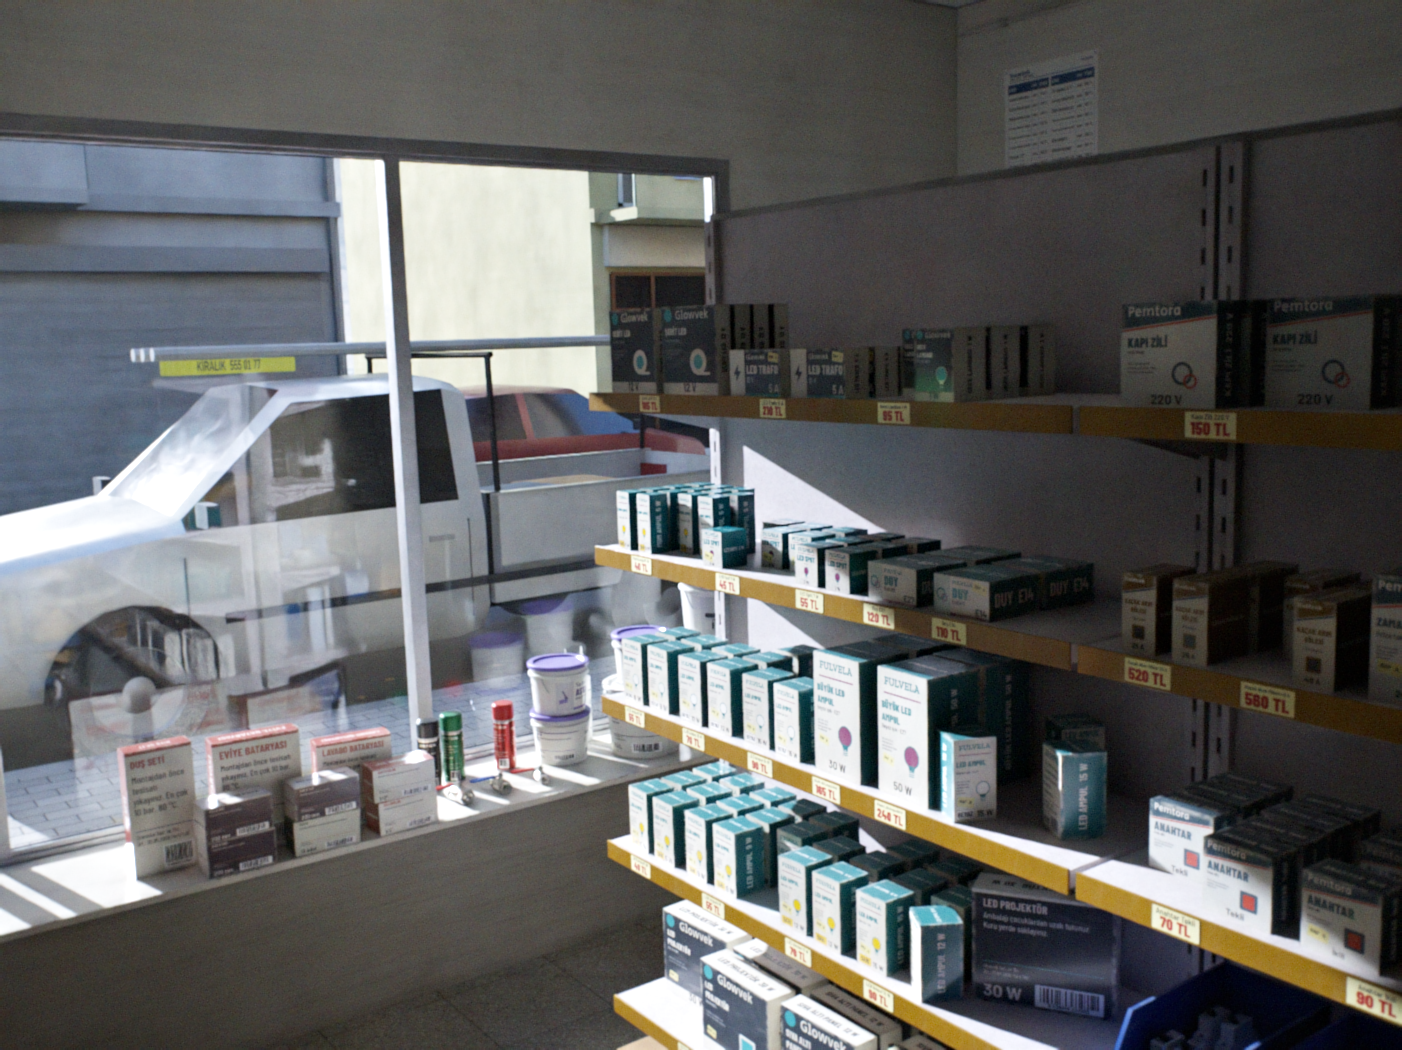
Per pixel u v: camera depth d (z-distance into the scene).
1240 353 1.513
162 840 3.329
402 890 3.602
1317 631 1.406
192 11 3.490
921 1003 1.948
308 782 3.435
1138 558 1.899
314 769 3.593
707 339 2.223
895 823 1.933
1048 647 1.670
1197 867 1.632
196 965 3.294
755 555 2.387
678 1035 2.502
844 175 4.839
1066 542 1.999
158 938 3.234
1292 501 1.701
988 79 5.000
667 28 4.343
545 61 4.098
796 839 2.291
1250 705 1.451
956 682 1.922
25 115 3.290
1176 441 1.687
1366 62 3.870
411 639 4.031
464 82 3.950
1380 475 1.607
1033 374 1.880
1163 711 1.892
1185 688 1.515
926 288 2.176
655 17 4.313
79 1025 3.146
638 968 3.786
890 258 2.235
